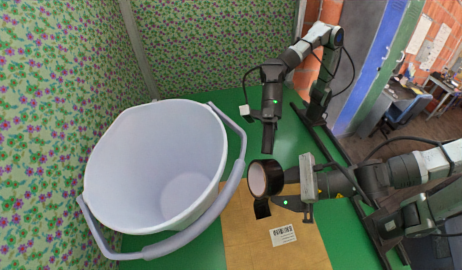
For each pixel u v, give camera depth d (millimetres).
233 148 605
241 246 355
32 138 163
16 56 124
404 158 161
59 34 215
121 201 267
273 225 390
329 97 551
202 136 388
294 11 640
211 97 872
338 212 390
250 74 888
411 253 410
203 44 715
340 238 334
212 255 344
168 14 576
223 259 336
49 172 190
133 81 617
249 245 356
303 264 303
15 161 125
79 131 291
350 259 287
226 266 322
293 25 694
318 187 255
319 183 256
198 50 733
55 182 200
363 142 1656
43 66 185
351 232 339
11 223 94
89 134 327
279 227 384
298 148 586
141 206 336
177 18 598
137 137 369
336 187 233
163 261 327
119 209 238
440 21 904
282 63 368
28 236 114
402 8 591
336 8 1006
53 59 209
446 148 111
